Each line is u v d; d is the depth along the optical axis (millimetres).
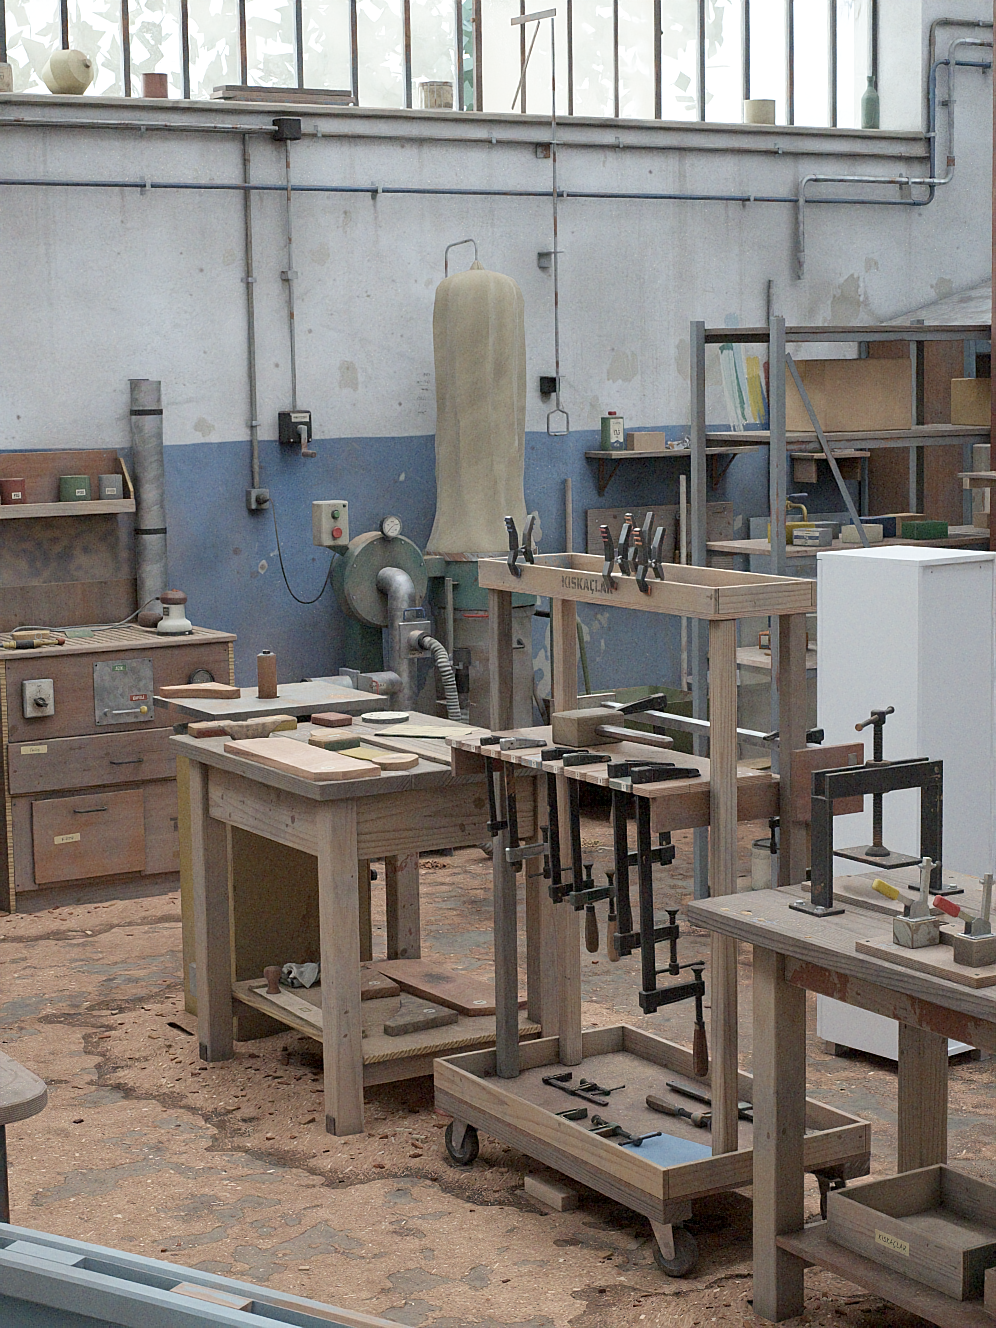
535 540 9513
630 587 4822
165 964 7263
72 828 7945
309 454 8758
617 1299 4621
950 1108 5757
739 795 4720
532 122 9291
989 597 6005
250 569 8885
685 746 9378
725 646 4616
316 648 9060
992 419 7419
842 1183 4950
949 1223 4451
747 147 9823
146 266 8554
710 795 4678
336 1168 5407
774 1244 4437
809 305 10096
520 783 5750
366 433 9077
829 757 4753
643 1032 5595
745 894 4502
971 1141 5514
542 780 5758
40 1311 2187
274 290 8821
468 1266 4810
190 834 6545
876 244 10249
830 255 10127
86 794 7976
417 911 6455
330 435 9000
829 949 4098
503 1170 5330
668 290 9720
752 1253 4852
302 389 8920
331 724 6223
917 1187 4502
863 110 10306
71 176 8376
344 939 5522
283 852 6397
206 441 8742
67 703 7909
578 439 9570
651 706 5399
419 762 5672
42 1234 2224
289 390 8893
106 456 8534
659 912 7832
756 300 9952
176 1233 5018
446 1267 4806
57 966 7259
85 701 7941
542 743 5125
